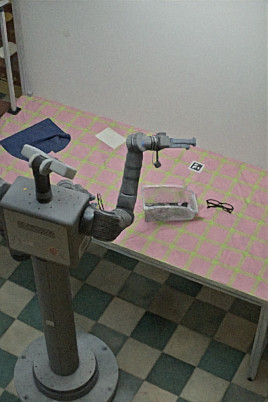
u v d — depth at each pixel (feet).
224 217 11.948
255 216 11.964
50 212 9.329
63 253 9.652
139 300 13.699
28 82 13.931
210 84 12.017
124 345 13.029
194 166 12.750
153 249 11.489
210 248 11.505
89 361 12.262
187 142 10.516
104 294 13.789
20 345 13.008
